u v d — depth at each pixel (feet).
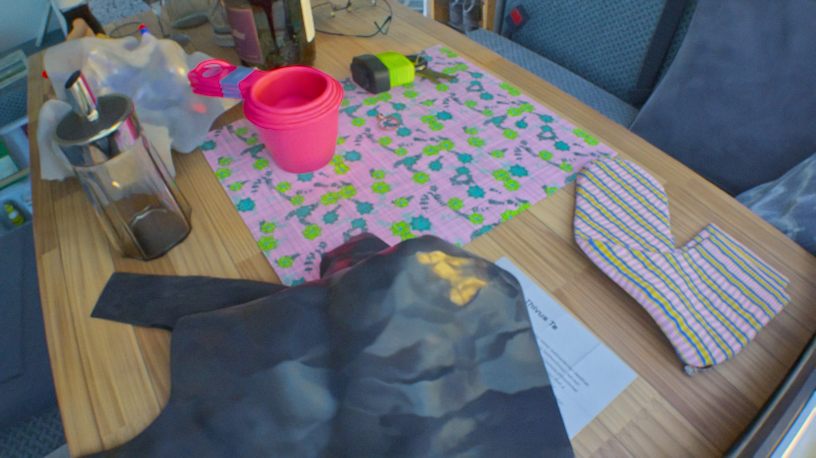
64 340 1.045
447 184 1.353
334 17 2.188
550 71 3.533
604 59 3.438
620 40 3.262
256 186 1.383
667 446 0.834
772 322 0.996
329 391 0.895
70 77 0.938
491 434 0.862
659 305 0.967
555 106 1.609
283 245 1.223
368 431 0.844
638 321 1.028
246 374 0.894
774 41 2.187
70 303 1.120
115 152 0.994
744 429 0.840
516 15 3.751
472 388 0.899
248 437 0.847
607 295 1.081
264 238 1.242
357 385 0.869
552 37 3.765
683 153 2.617
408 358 0.861
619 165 1.349
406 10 2.206
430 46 1.937
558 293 1.092
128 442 0.858
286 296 0.965
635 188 1.282
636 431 0.861
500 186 1.339
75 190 1.424
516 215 1.266
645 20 3.032
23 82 4.150
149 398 0.946
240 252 1.217
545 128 1.517
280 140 1.282
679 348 0.925
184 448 0.864
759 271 1.066
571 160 1.405
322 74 1.333
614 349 0.986
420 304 0.888
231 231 1.269
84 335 1.054
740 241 1.168
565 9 3.558
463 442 0.841
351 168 1.418
